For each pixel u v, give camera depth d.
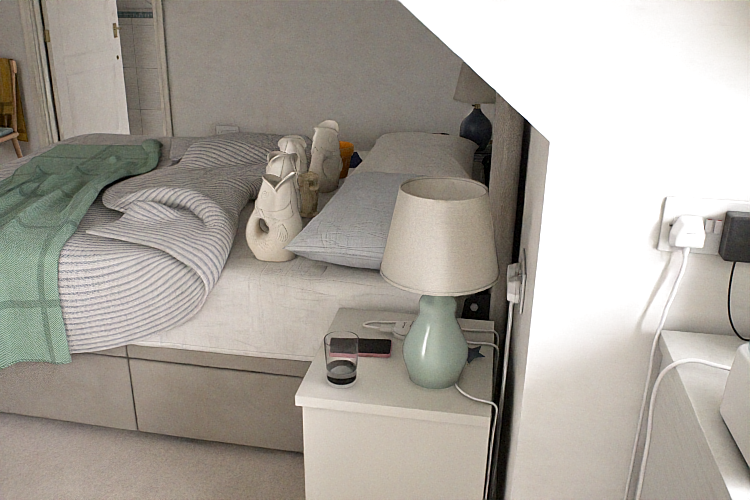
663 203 1.038
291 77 4.113
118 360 2.063
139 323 1.959
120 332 1.978
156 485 1.982
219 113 4.271
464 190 1.431
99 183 2.394
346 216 1.919
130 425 2.145
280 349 1.946
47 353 2.030
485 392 1.445
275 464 2.079
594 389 1.168
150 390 2.082
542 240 1.092
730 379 0.828
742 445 0.778
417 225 1.298
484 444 1.403
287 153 2.212
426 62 3.947
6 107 4.396
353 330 1.692
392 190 2.085
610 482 1.229
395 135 2.983
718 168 1.006
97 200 2.401
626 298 1.101
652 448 1.119
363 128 4.148
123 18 5.435
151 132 5.741
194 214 2.153
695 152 1.004
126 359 2.059
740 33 0.937
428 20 1.004
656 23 0.952
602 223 1.065
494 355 1.805
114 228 2.038
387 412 1.401
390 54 3.966
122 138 3.319
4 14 4.282
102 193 2.476
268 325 1.924
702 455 0.873
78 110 4.756
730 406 0.821
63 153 2.972
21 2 4.218
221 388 2.032
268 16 4.008
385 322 1.726
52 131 4.546
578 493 1.249
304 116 4.184
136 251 1.964
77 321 1.994
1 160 4.660
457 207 1.278
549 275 1.110
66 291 1.959
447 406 1.396
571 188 1.054
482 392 1.445
